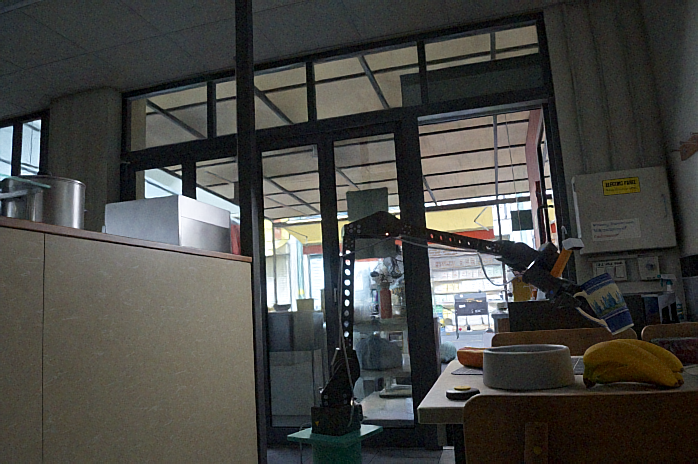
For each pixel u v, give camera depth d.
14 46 3.342
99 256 1.423
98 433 1.350
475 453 0.657
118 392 1.441
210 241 2.155
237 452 2.045
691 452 0.573
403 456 3.090
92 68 3.736
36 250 1.219
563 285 1.355
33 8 2.946
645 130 3.036
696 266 2.661
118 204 2.033
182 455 1.696
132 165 4.091
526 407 0.627
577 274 3.048
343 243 1.369
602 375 0.986
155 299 1.646
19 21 3.063
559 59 3.226
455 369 1.364
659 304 1.720
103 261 1.436
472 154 6.928
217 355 1.976
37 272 1.216
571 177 3.123
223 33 3.391
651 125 3.030
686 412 0.573
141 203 2.003
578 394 0.608
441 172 7.668
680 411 0.575
